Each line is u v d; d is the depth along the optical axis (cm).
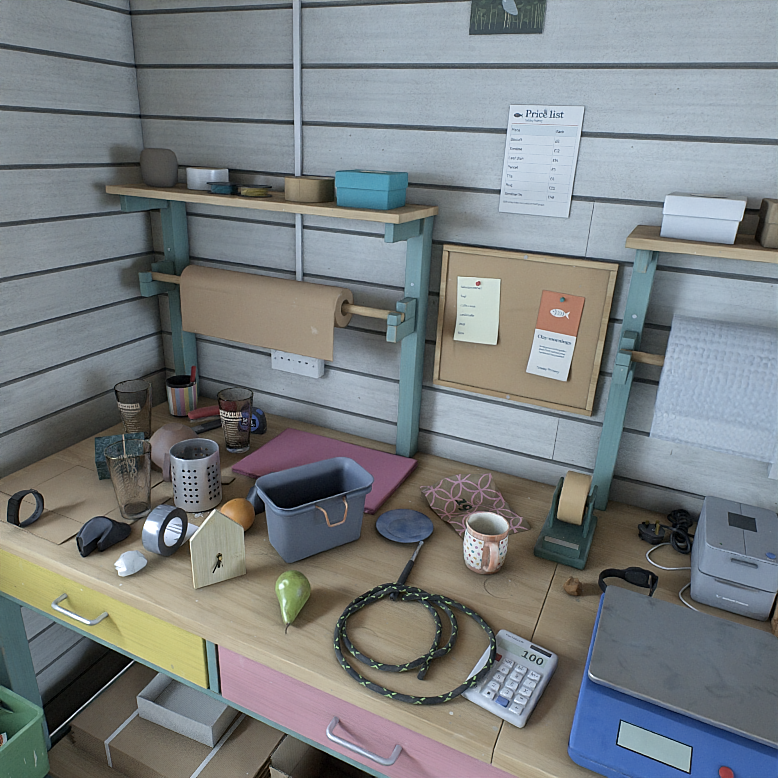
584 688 85.7
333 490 128.6
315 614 105.6
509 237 134.8
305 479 124.0
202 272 153.9
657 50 112.5
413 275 140.5
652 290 126.0
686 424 131.7
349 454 156.1
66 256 154.2
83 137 151.9
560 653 99.9
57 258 152.0
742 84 108.9
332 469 127.2
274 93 147.3
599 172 123.1
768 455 126.8
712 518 115.9
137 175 168.9
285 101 146.8
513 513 136.6
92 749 157.4
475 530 121.3
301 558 118.3
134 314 177.6
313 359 162.6
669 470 136.4
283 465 149.4
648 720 81.7
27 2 133.5
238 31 146.1
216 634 101.5
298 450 156.8
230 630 101.4
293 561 117.4
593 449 142.3
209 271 153.7
